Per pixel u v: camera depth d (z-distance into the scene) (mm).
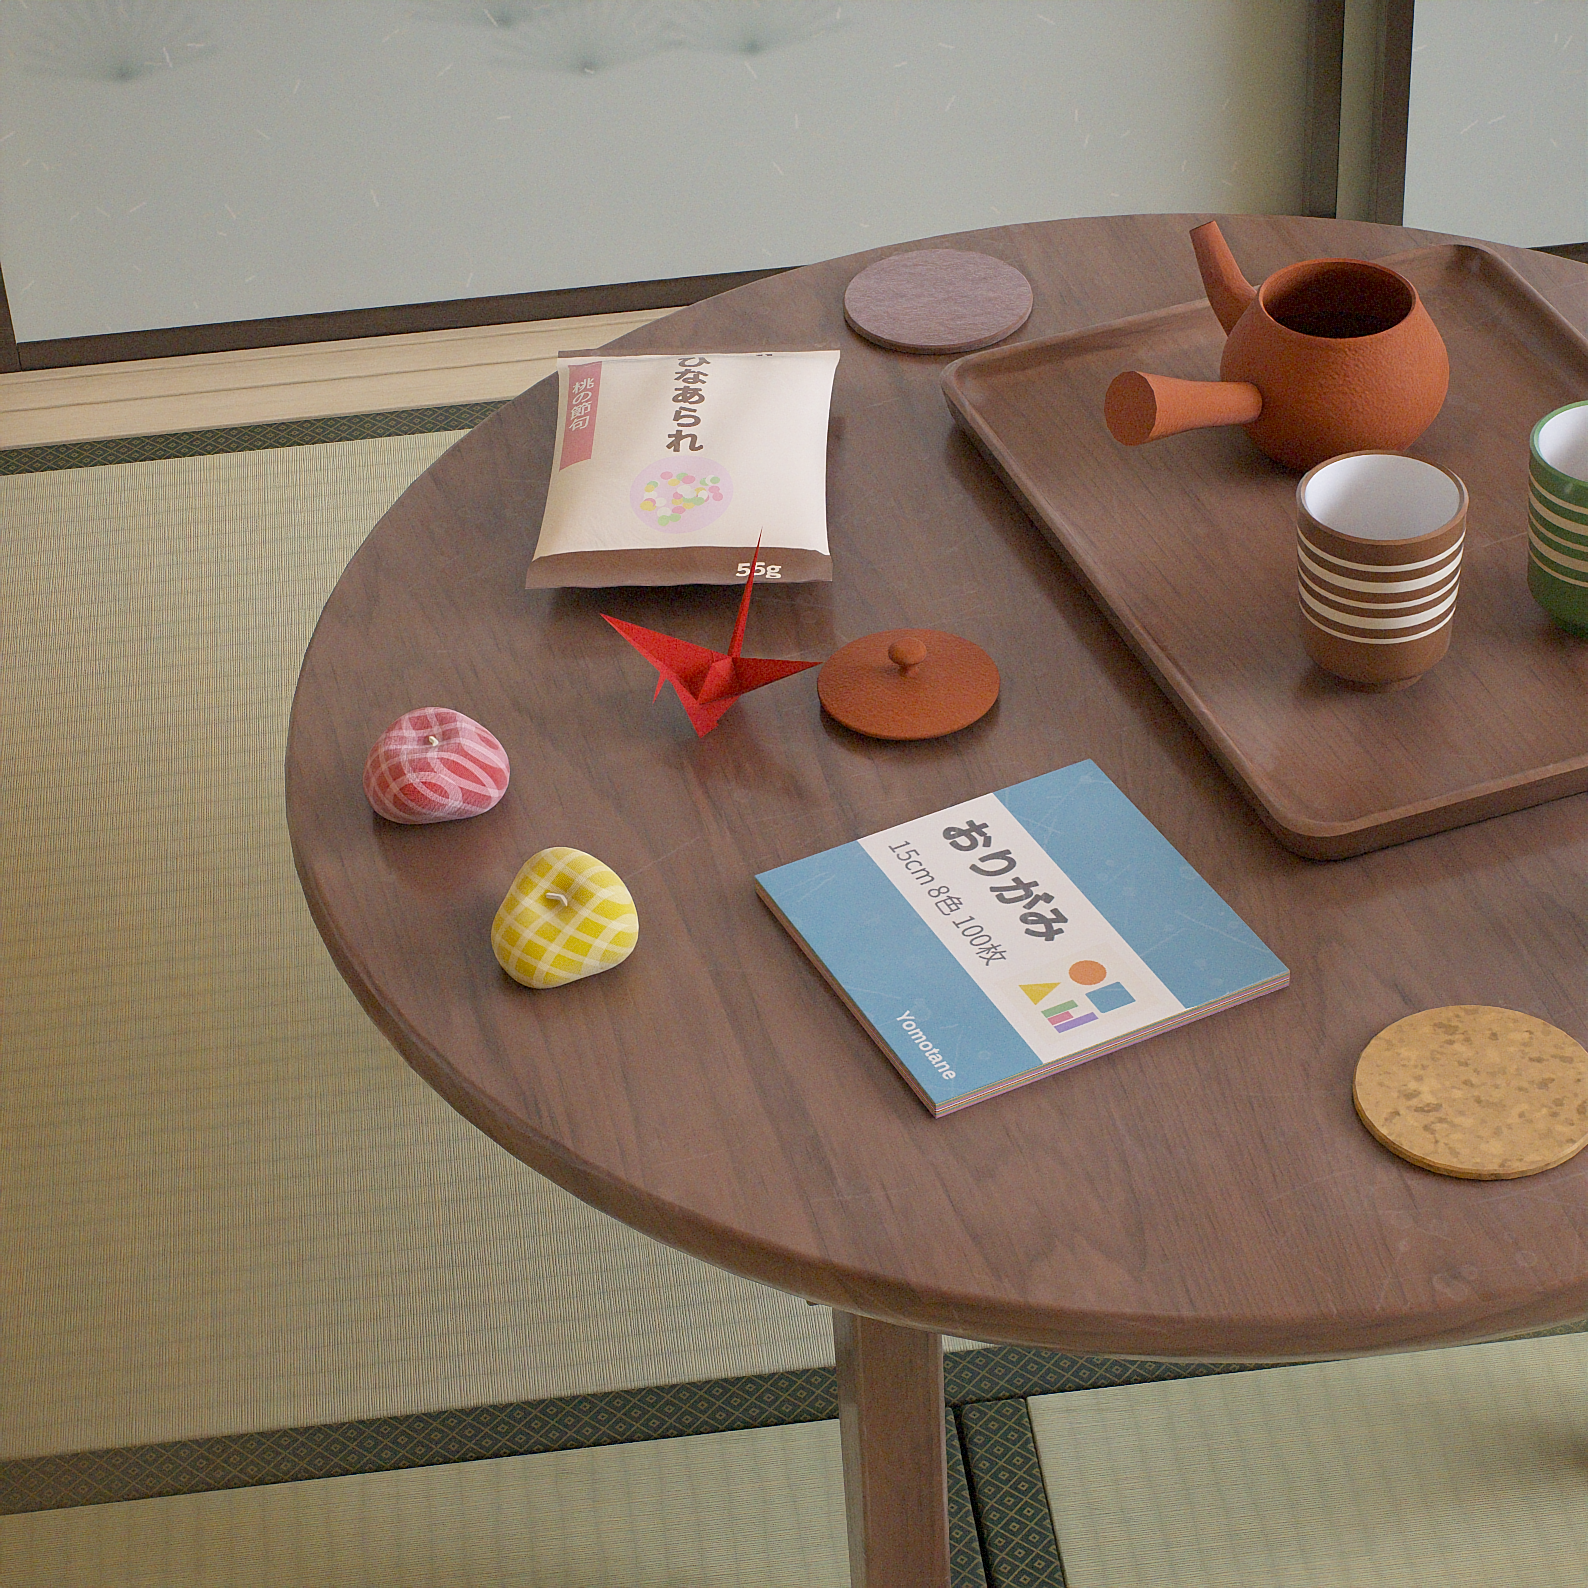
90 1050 2003
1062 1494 1740
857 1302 1387
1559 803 1568
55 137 2421
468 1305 1849
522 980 1503
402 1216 1898
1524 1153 1406
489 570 1731
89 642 2283
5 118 2410
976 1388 1792
